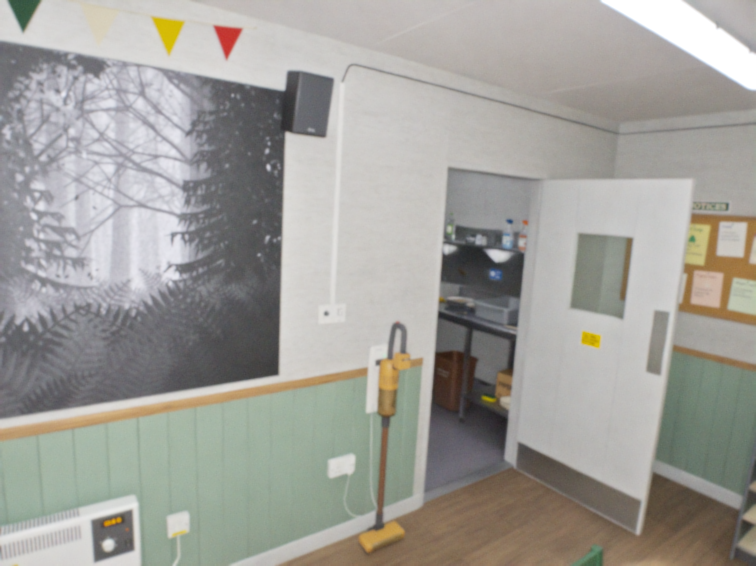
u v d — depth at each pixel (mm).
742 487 2893
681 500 2999
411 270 2529
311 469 2343
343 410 2402
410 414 2673
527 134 2900
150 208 1751
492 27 1844
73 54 1541
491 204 4512
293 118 1866
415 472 2771
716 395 3009
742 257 2860
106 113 1623
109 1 1585
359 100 2201
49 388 1643
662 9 1416
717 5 1503
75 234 1624
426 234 2552
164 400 1892
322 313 2241
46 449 1669
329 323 2285
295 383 2219
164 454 1918
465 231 4798
